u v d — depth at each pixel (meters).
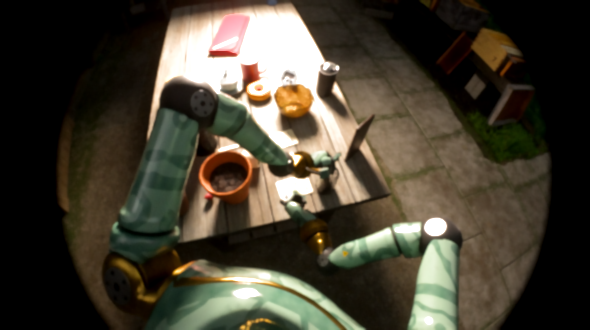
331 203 0.696
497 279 1.328
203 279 0.217
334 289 1.267
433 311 0.248
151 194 0.230
